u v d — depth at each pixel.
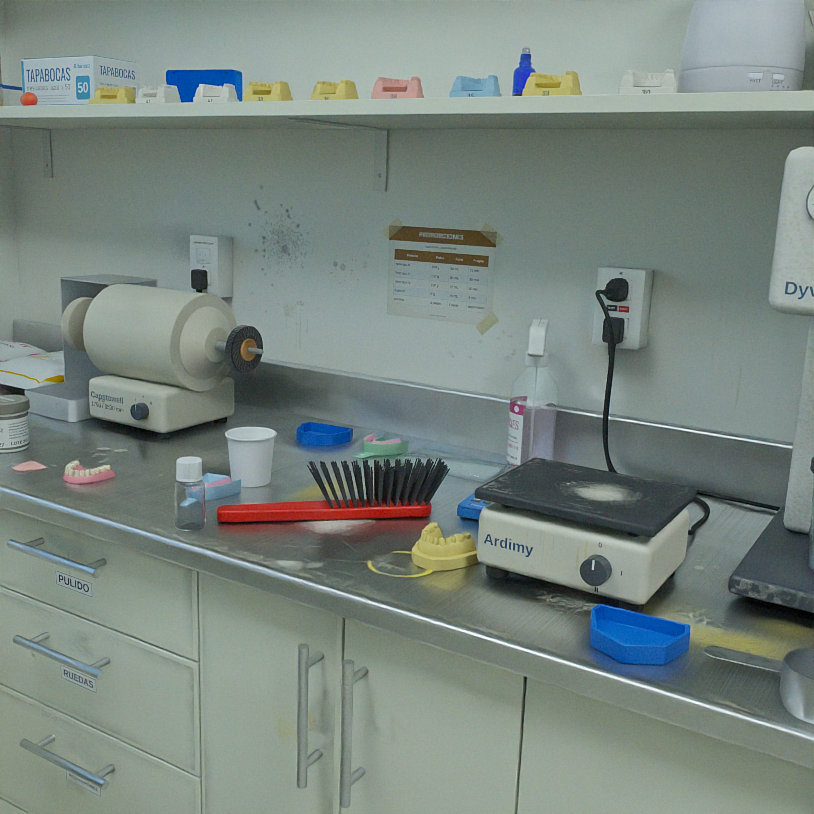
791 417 1.289
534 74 1.175
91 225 1.956
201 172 1.772
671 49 1.288
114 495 1.239
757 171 1.257
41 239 2.046
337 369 1.684
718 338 1.322
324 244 1.652
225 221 1.762
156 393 1.490
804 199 0.895
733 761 0.814
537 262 1.446
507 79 1.420
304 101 1.297
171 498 1.235
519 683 0.915
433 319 1.560
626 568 0.927
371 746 1.030
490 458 1.471
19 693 1.375
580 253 1.407
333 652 1.036
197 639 1.150
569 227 1.409
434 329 1.564
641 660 0.842
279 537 1.114
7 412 1.392
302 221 1.668
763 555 1.031
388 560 1.057
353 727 1.040
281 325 1.734
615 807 0.883
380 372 1.636
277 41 1.629
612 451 1.398
